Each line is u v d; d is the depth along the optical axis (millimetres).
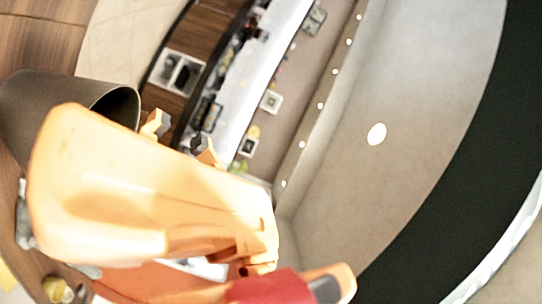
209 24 2114
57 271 379
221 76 2820
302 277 89
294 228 2555
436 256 434
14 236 190
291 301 72
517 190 267
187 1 1998
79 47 287
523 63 264
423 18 1477
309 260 1913
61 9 170
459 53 997
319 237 1950
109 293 776
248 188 182
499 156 343
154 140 118
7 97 116
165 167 107
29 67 165
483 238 320
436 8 1284
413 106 1400
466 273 321
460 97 958
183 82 2587
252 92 2987
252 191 186
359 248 1383
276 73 3009
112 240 53
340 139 2410
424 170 1117
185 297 70
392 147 1501
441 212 484
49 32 174
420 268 464
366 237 1372
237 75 2891
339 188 2010
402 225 1117
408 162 1280
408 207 1133
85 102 183
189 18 2036
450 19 1096
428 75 1302
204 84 2230
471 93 872
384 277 571
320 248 1845
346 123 2420
